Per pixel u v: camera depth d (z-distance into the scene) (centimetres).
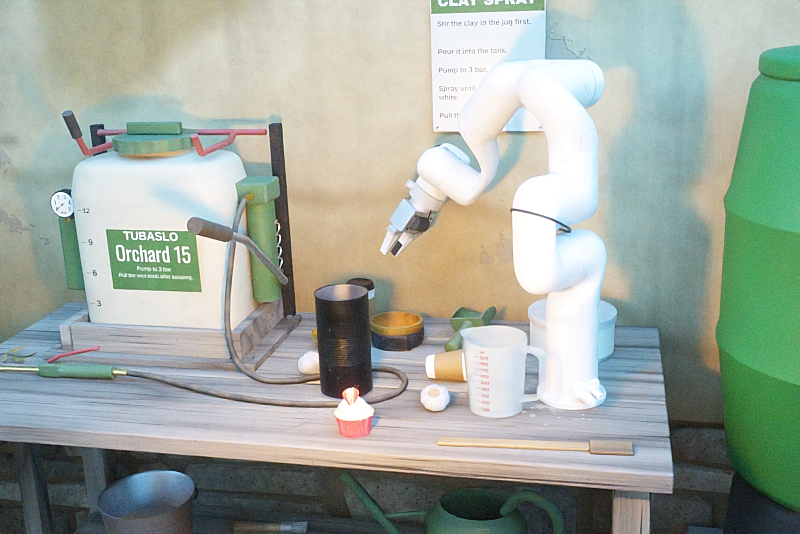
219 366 191.3
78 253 205.0
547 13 193.1
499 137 202.6
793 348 154.9
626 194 200.2
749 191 159.3
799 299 152.2
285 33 206.6
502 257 210.3
